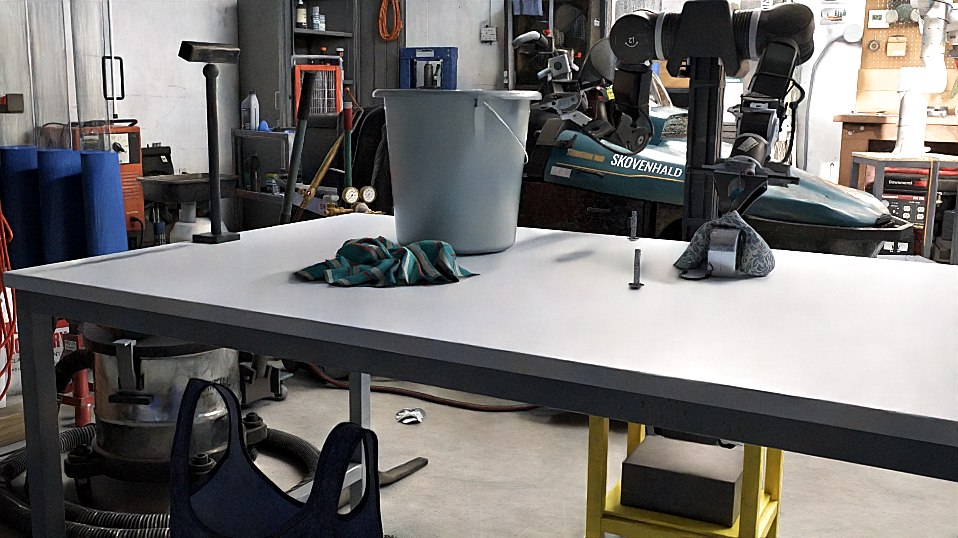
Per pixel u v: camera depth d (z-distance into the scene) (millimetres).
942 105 5733
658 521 2098
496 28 7082
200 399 2468
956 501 2594
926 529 2423
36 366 1446
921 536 2384
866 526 2435
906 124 4759
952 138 5111
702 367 982
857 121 5306
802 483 2700
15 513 2330
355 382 2193
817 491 2647
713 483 2074
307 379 3601
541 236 1857
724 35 1950
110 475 2470
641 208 3246
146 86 6365
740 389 917
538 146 3481
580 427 3126
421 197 1611
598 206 3313
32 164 4468
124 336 2407
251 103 5319
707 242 1513
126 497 2546
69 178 4343
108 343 2401
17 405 2988
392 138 1635
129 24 6198
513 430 3090
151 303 1288
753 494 1978
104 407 2465
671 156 3285
